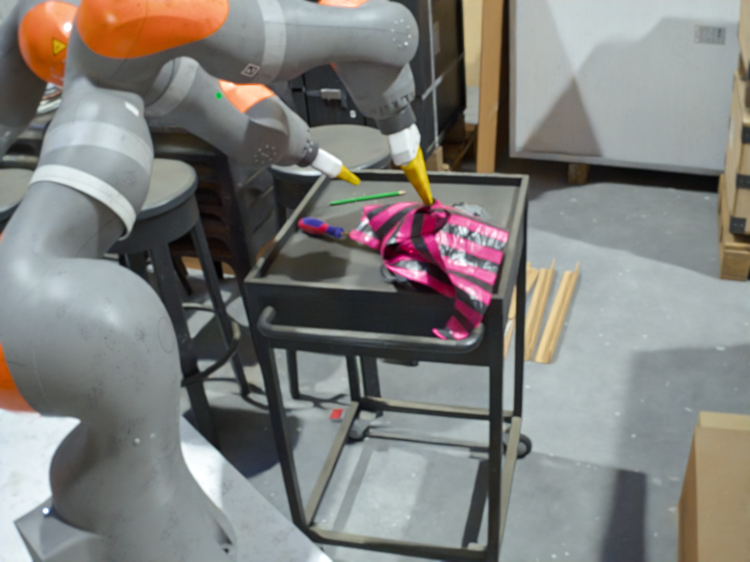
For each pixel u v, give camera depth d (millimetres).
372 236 1517
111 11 914
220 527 1010
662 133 3315
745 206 2607
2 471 1180
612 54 3237
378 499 2012
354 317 1416
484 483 2031
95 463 840
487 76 3233
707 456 1685
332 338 1352
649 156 3382
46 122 2205
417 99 3064
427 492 2020
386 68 1201
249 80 1111
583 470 2037
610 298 2721
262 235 2404
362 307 1401
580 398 2286
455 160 3532
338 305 1411
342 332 1351
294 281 1409
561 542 1839
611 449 2094
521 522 1906
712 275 2795
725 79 3113
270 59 1091
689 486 1735
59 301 762
